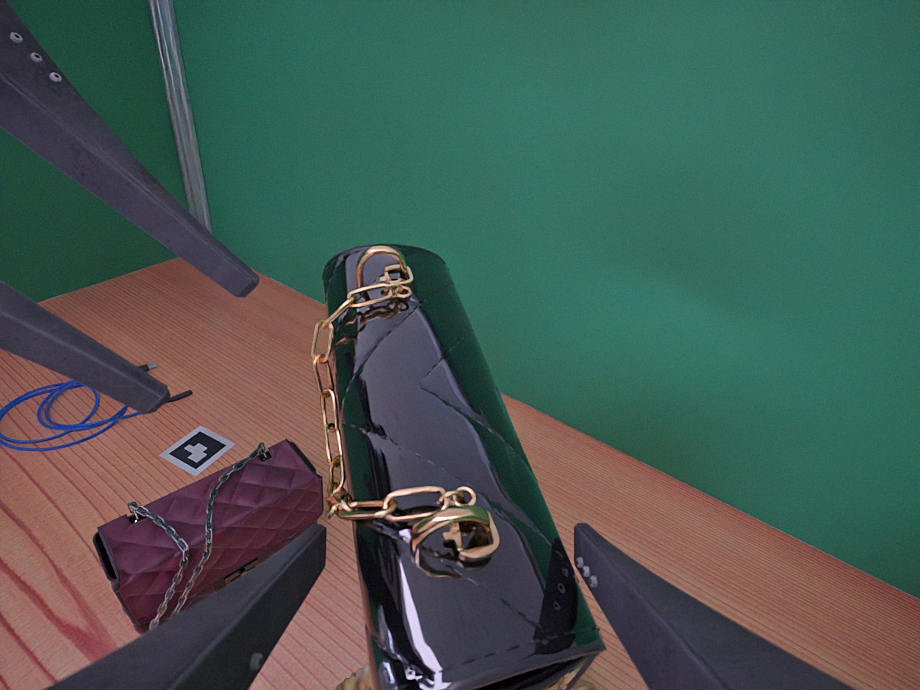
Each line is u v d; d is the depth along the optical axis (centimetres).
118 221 95.2
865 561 68.9
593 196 64.4
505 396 88.5
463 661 11.4
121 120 88.6
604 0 53.9
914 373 55.4
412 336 19.0
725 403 68.5
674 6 51.1
